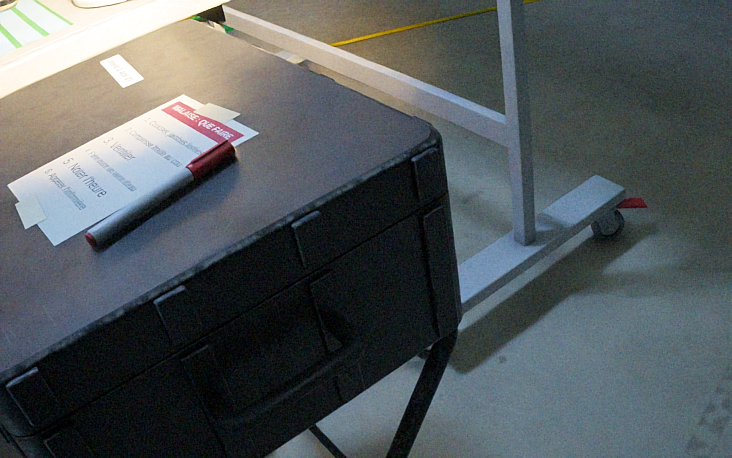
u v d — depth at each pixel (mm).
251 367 526
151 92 717
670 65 2208
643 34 2424
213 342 495
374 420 1279
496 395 1281
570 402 1239
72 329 433
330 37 2806
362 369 604
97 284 468
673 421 1164
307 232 502
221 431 526
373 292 574
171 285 458
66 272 484
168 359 477
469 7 2852
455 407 1274
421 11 2891
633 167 1785
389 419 1276
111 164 603
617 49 2352
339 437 1259
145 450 494
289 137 589
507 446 1188
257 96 665
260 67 720
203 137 614
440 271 607
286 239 500
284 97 653
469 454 1187
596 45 2399
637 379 1252
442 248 597
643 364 1278
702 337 1302
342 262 541
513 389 1286
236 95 674
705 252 1489
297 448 1252
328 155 556
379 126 581
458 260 1603
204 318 482
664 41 2357
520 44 1165
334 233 525
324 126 595
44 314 450
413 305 611
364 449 1230
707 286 1407
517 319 1427
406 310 608
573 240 1595
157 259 480
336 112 612
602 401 1228
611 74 2210
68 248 509
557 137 1954
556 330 1385
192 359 483
